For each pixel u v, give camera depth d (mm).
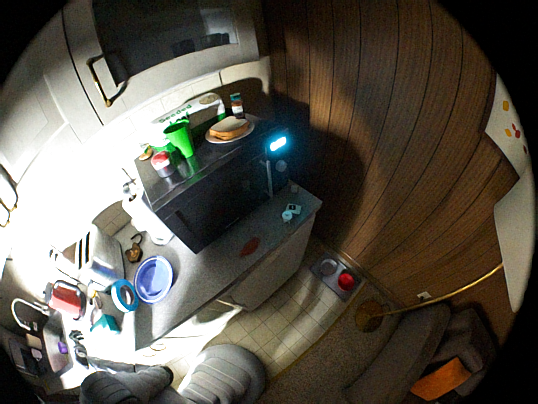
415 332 591
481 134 152
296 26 462
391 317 1004
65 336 387
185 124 461
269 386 884
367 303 1126
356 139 702
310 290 1303
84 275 417
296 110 877
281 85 819
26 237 312
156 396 251
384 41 271
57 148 208
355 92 541
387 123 518
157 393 267
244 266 580
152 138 462
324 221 1355
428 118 346
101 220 658
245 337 1151
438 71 185
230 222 636
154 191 434
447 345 322
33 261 368
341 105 643
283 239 630
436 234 544
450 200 413
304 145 1022
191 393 457
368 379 600
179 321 486
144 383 224
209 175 445
